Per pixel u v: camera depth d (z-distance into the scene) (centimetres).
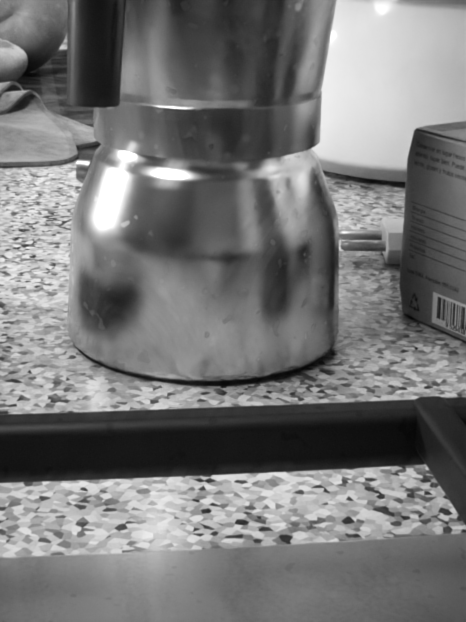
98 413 29.3
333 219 45.7
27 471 28.8
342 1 68.1
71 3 36.5
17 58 90.8
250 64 41.5
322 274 45.0
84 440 28.8
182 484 37.3
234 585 31.1
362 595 30.7
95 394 43.2
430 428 28.8
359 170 69.4
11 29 95.4
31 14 95.5
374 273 55.8
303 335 44.8
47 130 78.4
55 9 96.7
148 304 43.4
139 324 43.8
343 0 68.0
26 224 61.8
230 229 42.7
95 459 29.0
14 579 31.0
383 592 30.8
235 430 29.2
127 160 43.8
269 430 29.3
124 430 28.9
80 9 36.3
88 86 36.8
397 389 44.1
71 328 46.7
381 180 70.9
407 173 49.2
